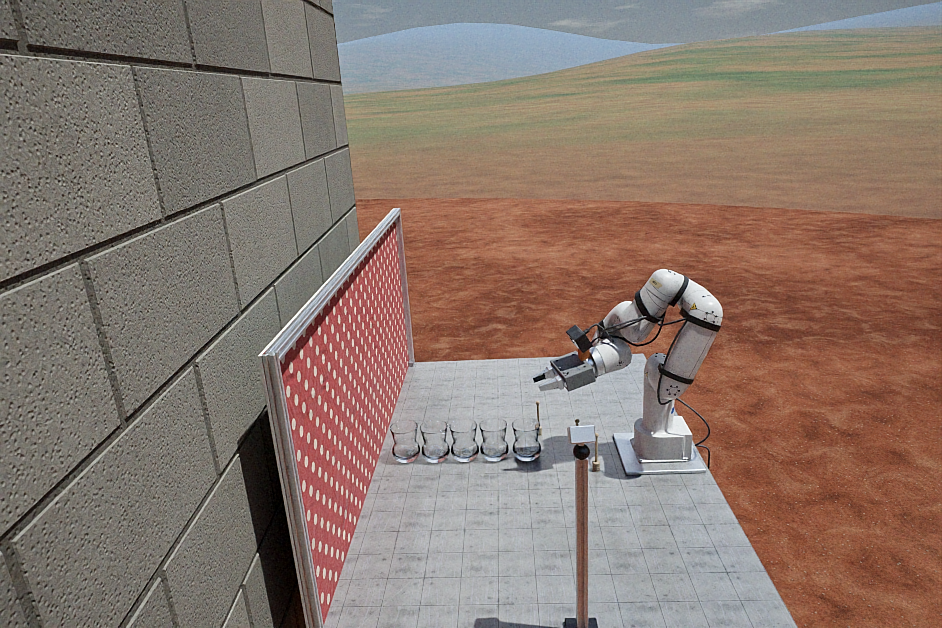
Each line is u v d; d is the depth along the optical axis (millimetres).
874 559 2429
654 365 1643
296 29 1596
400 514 1585
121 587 716
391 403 2079
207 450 955
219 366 1014
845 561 2429
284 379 1101
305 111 1641
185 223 923
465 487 1678
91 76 713
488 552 1434
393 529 1532
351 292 1605
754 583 1297
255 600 1109
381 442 1893
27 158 603
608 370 1659
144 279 801
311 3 1783
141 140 813
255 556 1129
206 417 964
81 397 664
